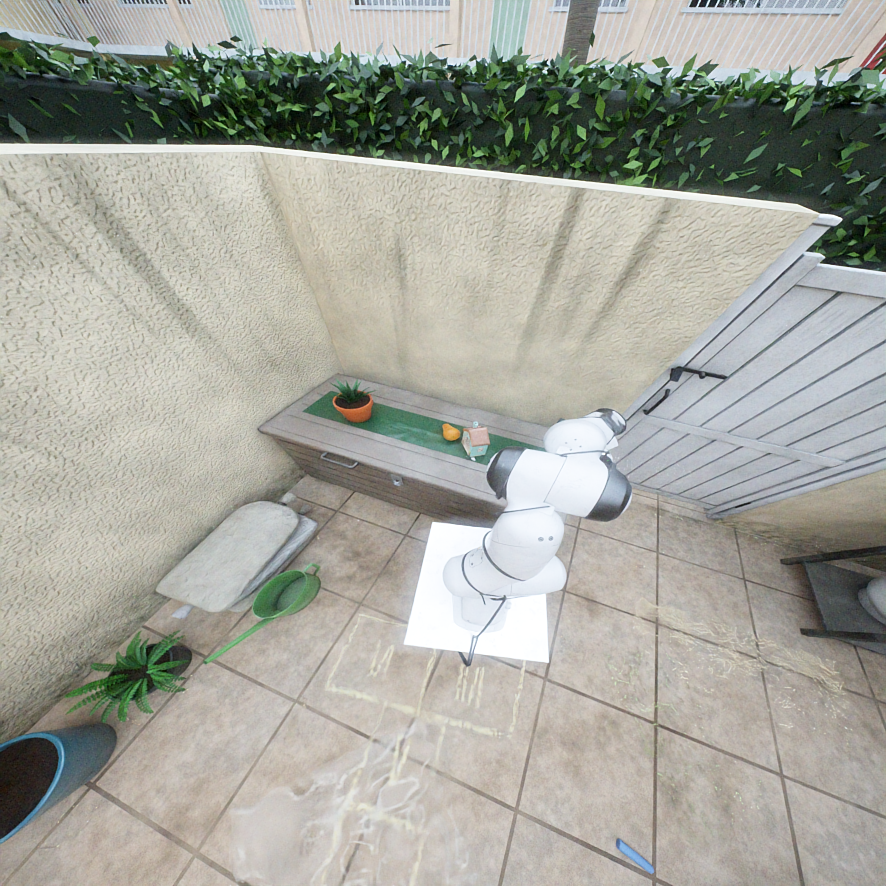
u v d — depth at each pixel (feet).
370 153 7.264
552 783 3.098
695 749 3.338
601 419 1.977
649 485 5.263
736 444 3.817
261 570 3.891
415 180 2.462
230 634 3.819
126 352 2.466
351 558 4.571
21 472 2.236
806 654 4.042
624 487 1.351
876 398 2.825
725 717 3.541
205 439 3.446
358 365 4.891
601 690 3.649
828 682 3.841
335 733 3.257
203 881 2.587
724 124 5.224
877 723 3.586
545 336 3.295
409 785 3.031
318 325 4.201
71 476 2.510
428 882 2.648
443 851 2.767
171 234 2.387
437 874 2.679
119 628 3.551
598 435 1.554
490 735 3.317
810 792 3.160
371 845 2.766
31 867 2.584
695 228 2.148
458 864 2.722
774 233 2.039
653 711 3.541
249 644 3.759
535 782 3.096
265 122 7.339
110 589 3.242
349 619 4.014
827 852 2.891
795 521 4.587
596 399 3.824
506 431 4.189
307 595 3.862
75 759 2.672
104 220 2.047
